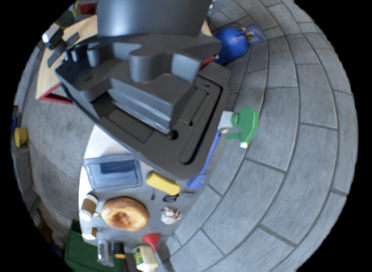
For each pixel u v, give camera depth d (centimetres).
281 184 22.9
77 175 82.2
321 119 14.3
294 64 26.5
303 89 22.6
